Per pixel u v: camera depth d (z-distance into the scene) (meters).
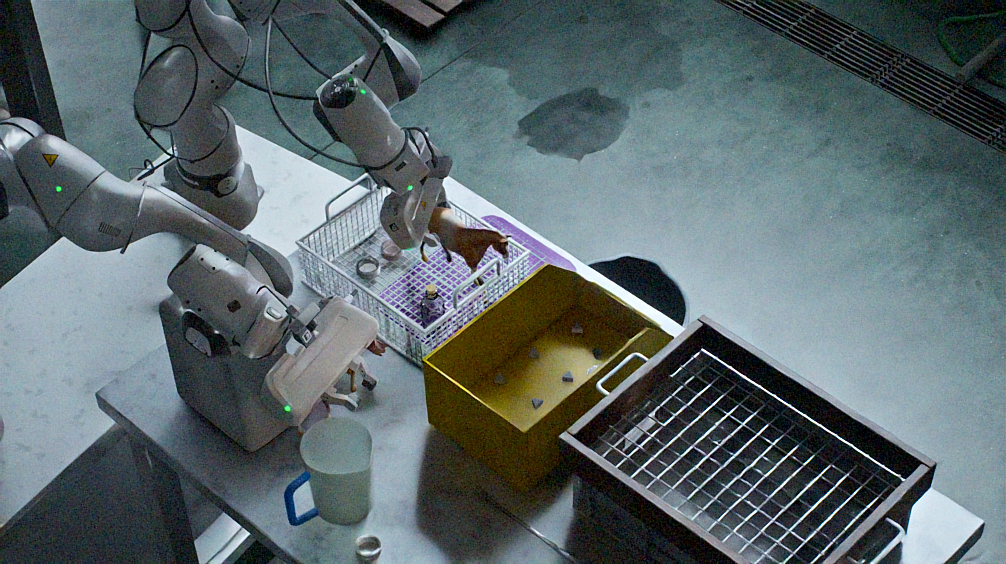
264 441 3.002
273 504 2.940
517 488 2.947
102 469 3.762
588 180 4.656
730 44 4.997
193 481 3.000
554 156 4.719
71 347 3.347
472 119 4.822
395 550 2.874
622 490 2.737
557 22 5.079
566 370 3.106
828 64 4.930
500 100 4.869
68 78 4.977
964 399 4.148
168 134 4.815
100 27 5.119
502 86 4.906
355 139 3.031
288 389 2.594
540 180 4.661
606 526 2.876
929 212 4.547
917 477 2.716
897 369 4.212
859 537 2.647
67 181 2.671
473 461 2.987
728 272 4.430
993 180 4.617
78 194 2.671
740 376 2.934
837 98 4.838
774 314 4.336
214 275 2.630
